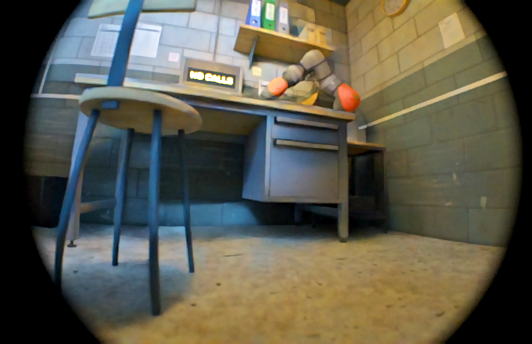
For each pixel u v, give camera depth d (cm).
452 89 119.0
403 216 148.3
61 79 134.7
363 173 191.5
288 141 109.5
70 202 44.9
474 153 106.0
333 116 119.9
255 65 185.4
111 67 46.0
